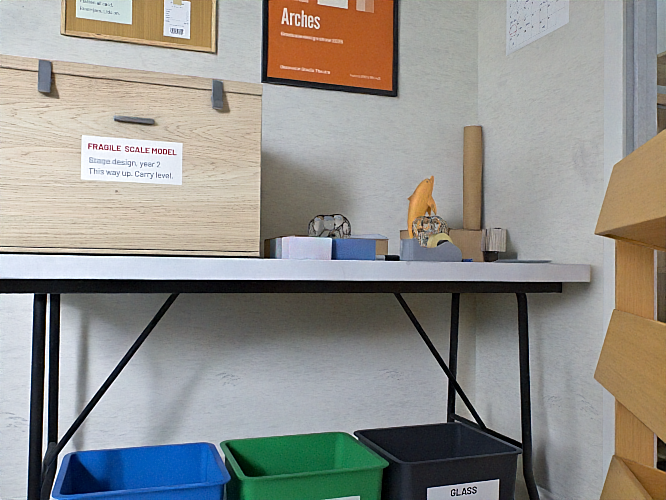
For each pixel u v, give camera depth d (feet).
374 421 6.702
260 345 6.313
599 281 5.327
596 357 5.343
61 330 5.716
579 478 5.508
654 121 5.198
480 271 4.893
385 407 6.746
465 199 6.900
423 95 6.959
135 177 4.310
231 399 6.209
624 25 5.087
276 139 6.403
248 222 4.576
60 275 3.910
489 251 6.094
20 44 5.645
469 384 7.086
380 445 5.809
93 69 4.212
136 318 5.930
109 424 5.835
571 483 5.602
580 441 5.505
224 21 6.250
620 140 5.074
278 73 6.380
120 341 5.879
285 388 6.389
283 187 6.419
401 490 4.879
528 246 6.252
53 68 4.127
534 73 6.216
